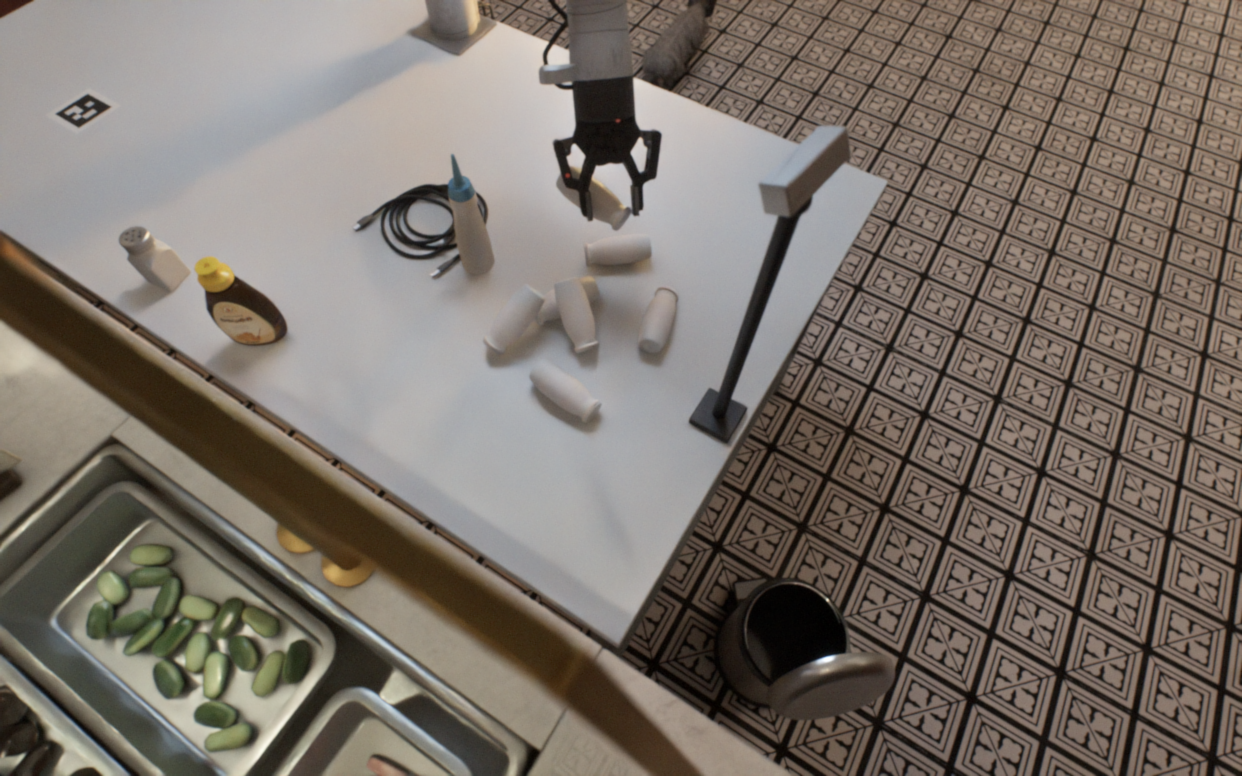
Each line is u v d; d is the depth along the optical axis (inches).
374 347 37.70
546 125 47.30
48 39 51.50
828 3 105.36
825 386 70.08
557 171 44.99
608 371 37.11
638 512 33.03
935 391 69.95
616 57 29.64
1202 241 81.11
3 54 50.50
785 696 40.18
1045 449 66.75
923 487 64.53
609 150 32.24
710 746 22.30
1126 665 56.66
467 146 46.10
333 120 47.26
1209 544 62.07
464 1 49.57
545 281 40.25
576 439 34.99
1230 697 55.52
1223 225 82.45
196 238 41.59
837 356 71.99
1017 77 96.60
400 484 33.60
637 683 23.24
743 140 46.79
